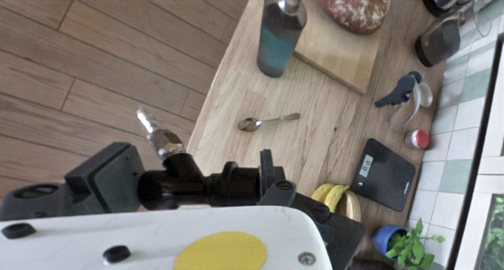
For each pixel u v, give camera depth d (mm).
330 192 469
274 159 426
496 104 537
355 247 86
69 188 66
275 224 64
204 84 981
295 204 97
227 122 367
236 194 108
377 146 561
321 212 96
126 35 791
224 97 359
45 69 672
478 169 575
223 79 355
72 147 738
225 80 357
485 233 488
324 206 101
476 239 487
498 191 475
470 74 631
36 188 57
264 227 61
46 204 53
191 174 107
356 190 536
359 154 550
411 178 654
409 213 687
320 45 435
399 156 613
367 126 556
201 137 346
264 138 409
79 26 709
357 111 532
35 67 657
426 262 502
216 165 364
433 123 712
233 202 109
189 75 940
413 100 650
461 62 677
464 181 550
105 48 760
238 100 373
